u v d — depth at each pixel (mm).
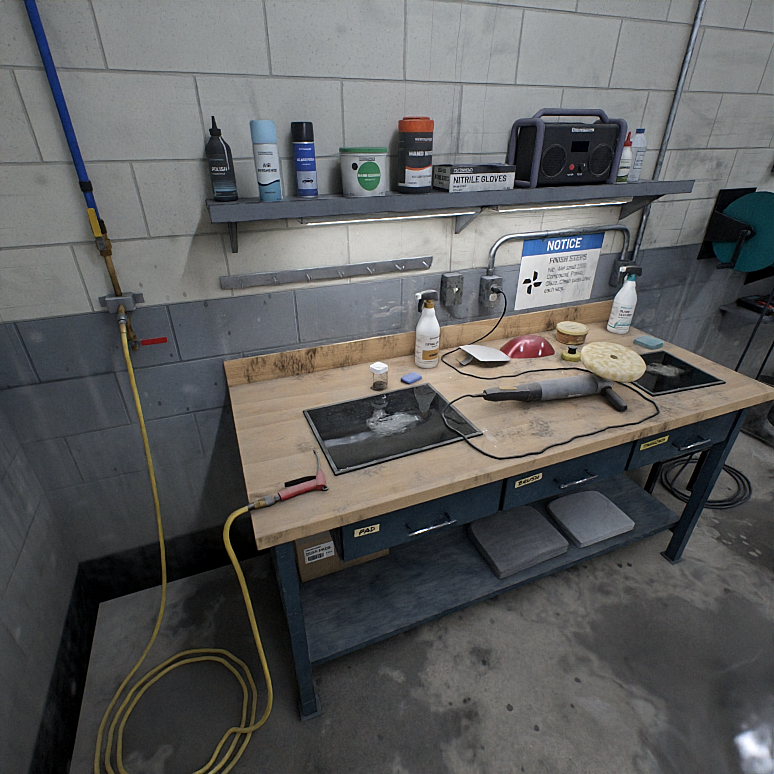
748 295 2512
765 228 1927
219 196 1269
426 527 1210
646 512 2012
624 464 1491
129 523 1730
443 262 1712
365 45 1296
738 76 1817
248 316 1532
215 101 1228
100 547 1732
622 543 1868
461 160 1556
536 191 1445
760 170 2104
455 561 1785
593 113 1531
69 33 1065
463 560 1789
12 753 1111
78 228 1245
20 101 1088
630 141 1594
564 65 1536
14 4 1013
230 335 1539
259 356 1591
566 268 1941
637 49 1606
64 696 1418
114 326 1393
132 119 1181
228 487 1822
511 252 1804
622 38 1567
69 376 1411
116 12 1078
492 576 1724
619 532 1895
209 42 1166
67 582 1594
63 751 1349
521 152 1549
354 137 1397
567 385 1478
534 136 1475
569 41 1505
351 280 1609
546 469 1344
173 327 1459
